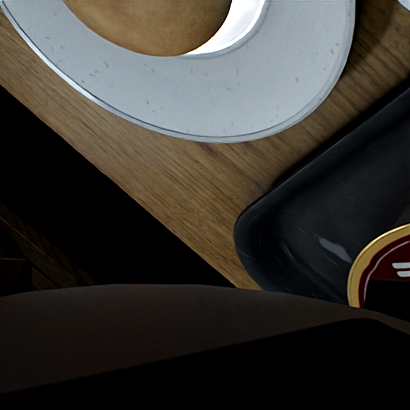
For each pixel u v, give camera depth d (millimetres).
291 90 379
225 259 526
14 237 1730
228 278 539
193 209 504
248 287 536
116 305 50
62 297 53
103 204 2059
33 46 431
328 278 485
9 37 467
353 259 464
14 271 83
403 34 350
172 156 477
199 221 509
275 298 53
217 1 343
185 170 481
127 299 51
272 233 474
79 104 482
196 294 52
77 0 358
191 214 508
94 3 352
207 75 407
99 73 432
